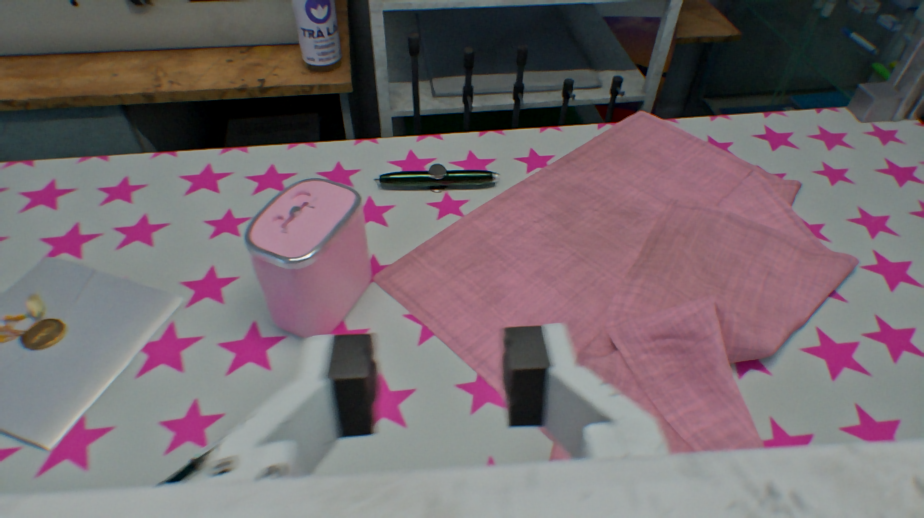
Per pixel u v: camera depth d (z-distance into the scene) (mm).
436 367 486
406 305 528
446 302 532
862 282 568
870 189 667
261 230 452
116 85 935
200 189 629
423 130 1151
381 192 636
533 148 700
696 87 1772
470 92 793
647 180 663
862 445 97
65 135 967
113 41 989
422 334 509
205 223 594
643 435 108
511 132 721
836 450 96
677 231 594
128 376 471
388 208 618
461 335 508
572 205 629
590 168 675
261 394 464
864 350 513
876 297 556
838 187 668
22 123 941
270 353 490
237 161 664
